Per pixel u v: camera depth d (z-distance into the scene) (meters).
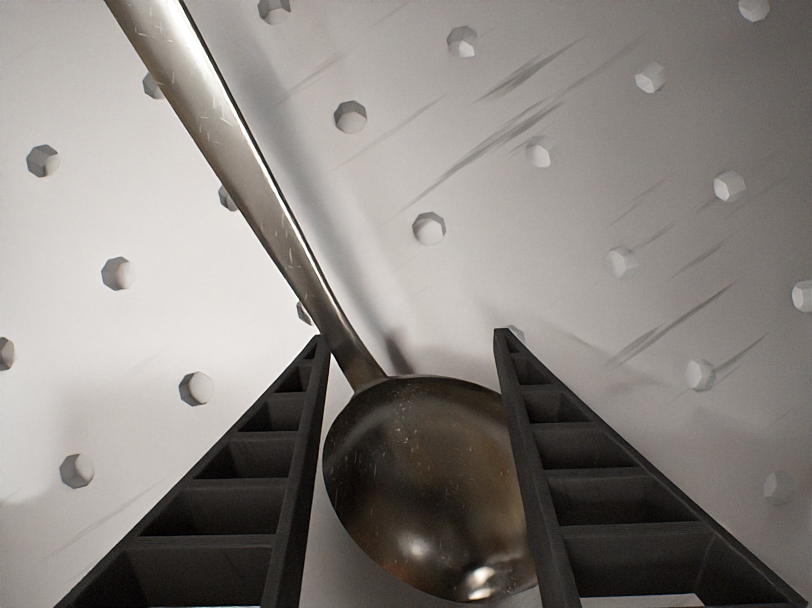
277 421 0.163
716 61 0.248
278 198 0.165
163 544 0.120
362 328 0.238
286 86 0.243
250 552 0.120
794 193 0.246
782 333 0.242
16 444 0.233
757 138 0.247
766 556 0.237
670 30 0.248
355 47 0.245
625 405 0.239
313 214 0.241
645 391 0.240
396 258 0.240
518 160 0.244
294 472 0.136
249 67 0.243
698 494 0.238
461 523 0.219
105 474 0.233
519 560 0.215
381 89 0.244
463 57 0.258
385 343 0.238
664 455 0.239
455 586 0.217
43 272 0.237
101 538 0.232
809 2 0.251
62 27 0.242
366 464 0.208
